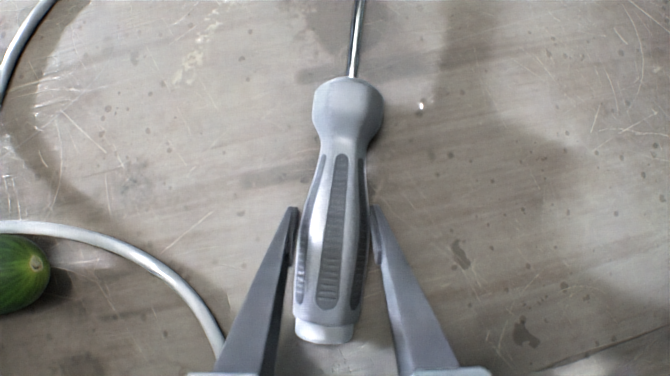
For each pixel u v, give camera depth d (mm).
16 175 166
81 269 160
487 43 174
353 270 135
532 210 163
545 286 158
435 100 170
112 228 162
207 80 172
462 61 173
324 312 132
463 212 163
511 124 168
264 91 171
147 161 167
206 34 175
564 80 171
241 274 159
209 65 173
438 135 168
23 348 155
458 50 173
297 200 164
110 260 160
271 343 94
